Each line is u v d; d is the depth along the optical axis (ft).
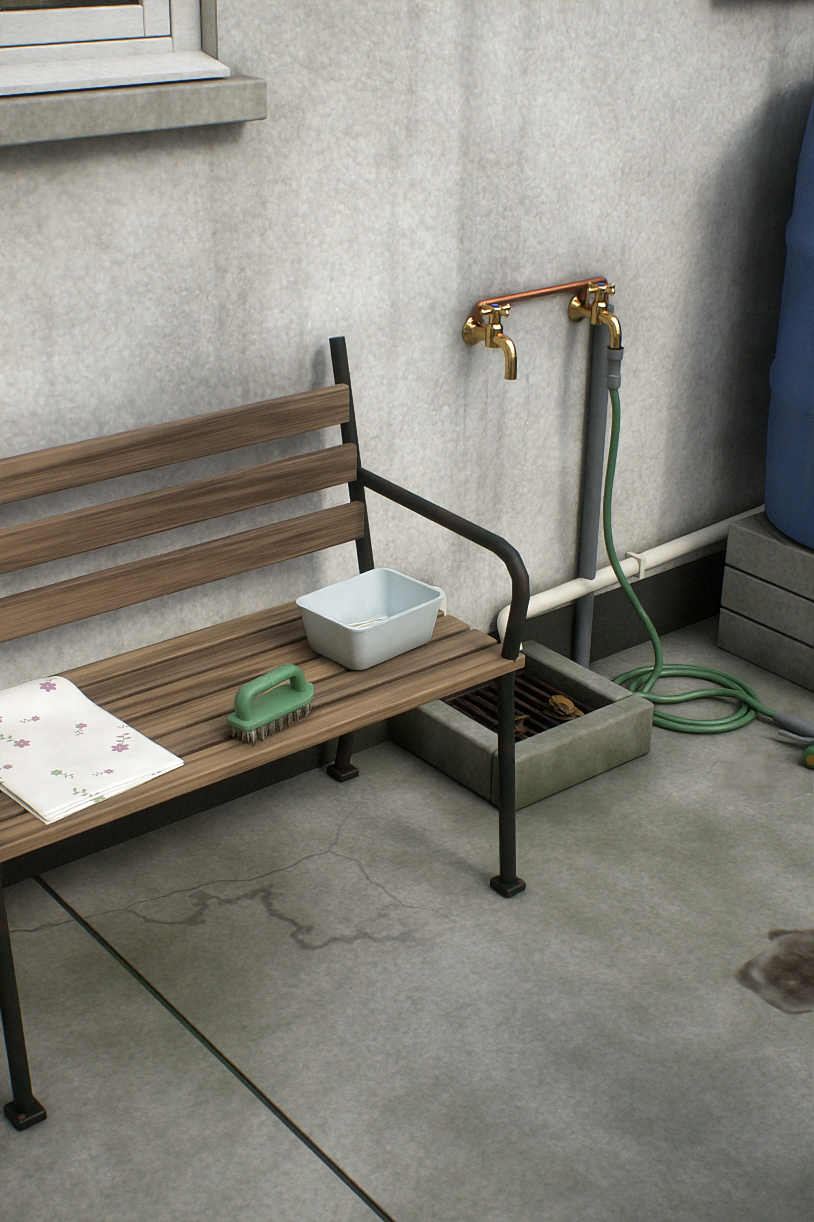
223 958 8.677
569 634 11.586
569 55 9.749
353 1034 8.145
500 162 9.698
